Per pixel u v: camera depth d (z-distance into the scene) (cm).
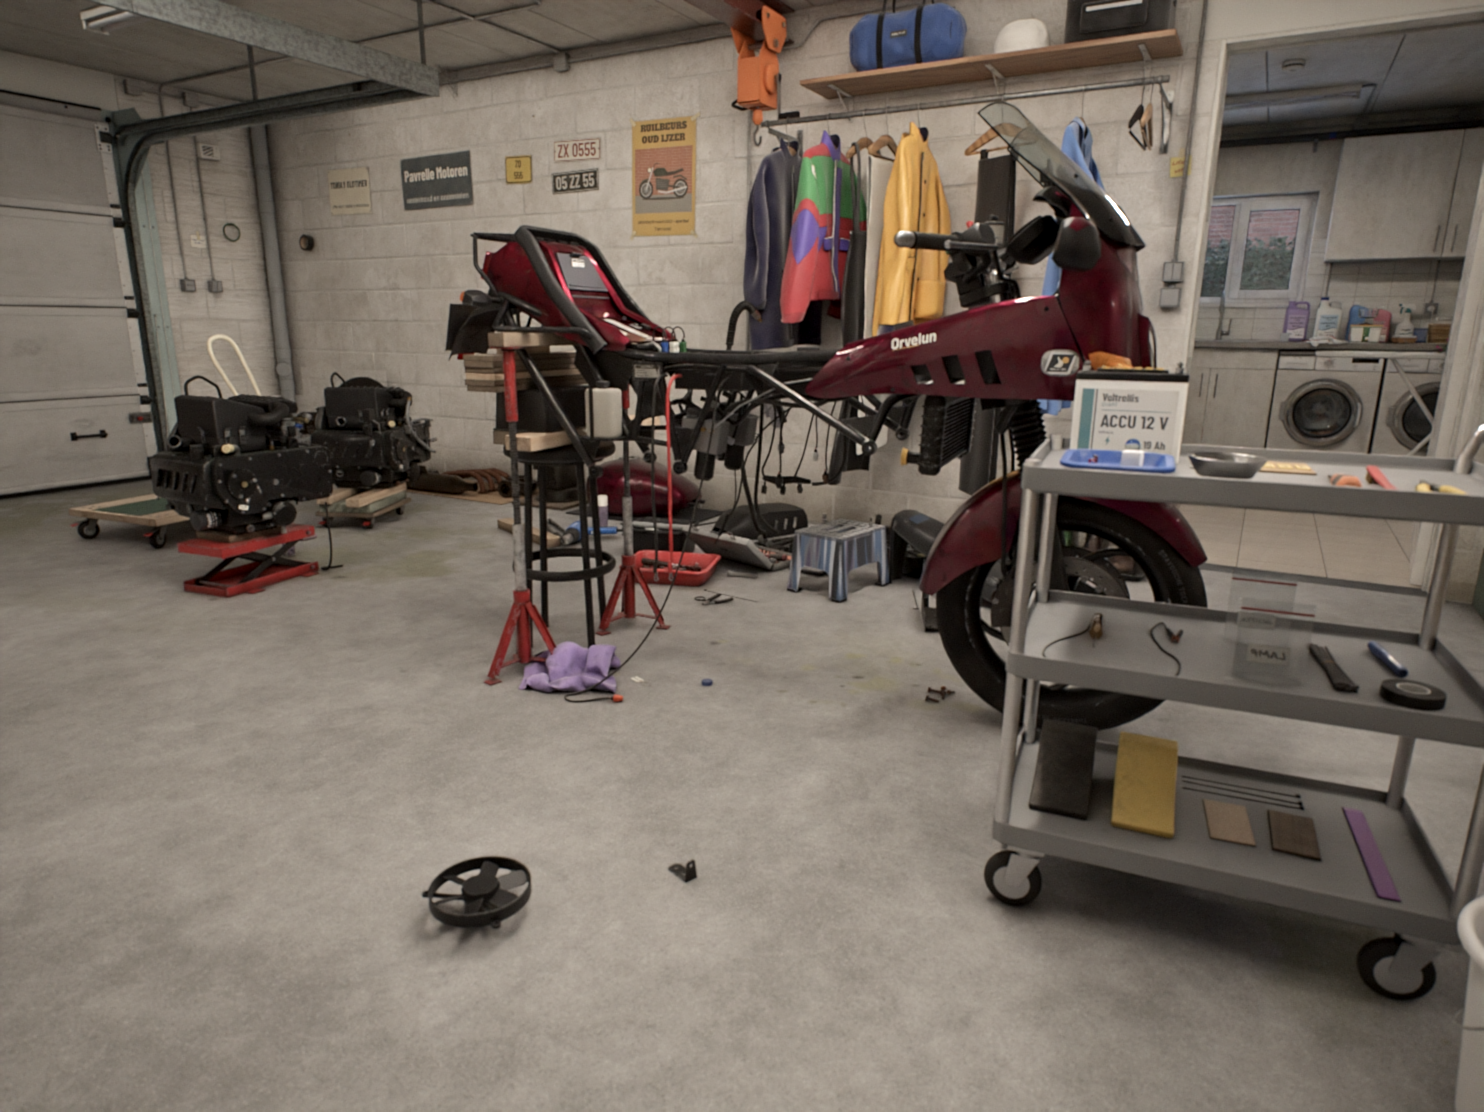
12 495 519.9
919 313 388.8
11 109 496.0
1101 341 181.6
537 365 271.6
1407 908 137.5
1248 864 148.4
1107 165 371.2
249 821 187.0
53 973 143.2
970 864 174.0
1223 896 164.8
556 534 428.8
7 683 256.8
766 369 227.5
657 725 233.2
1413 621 320.7
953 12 366.8
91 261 538.8
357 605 329.6
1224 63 349.4
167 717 235.6
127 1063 126.0
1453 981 143.8
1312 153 639.4
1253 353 630.9
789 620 316.6
